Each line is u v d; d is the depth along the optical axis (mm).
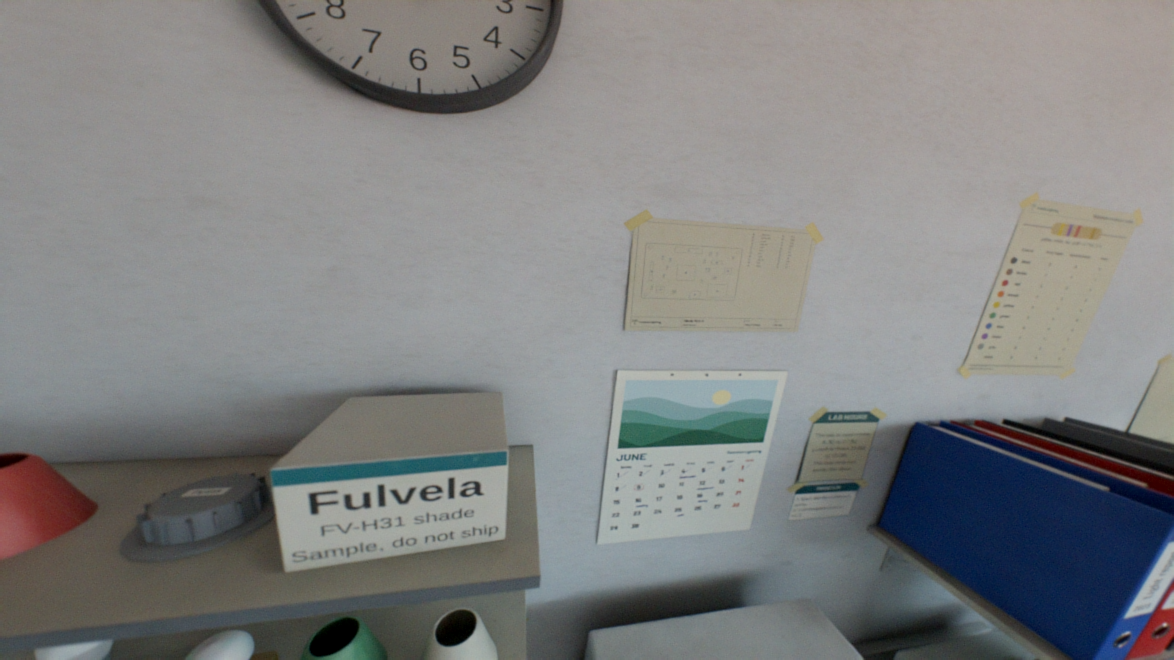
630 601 678
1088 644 474
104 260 391
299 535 293
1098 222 655
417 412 397
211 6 355
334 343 458
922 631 900
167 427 446
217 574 293
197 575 291
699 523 654
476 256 464
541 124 439
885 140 532
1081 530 484
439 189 436
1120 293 717
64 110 354
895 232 577
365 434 338
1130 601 446
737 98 475
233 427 461
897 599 843
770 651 554
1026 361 714
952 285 629
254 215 407
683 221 504
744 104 479
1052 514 510
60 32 340
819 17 469
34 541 310
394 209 432
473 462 318
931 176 563
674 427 588
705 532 663
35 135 355
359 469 292
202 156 384
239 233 408
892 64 504
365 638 438
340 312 450
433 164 427
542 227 470
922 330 642
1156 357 793
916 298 621
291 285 432
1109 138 611
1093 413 802
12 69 340
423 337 478
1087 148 608
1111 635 461
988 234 615
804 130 504
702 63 456
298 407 470
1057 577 503
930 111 534
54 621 249
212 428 457
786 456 658
